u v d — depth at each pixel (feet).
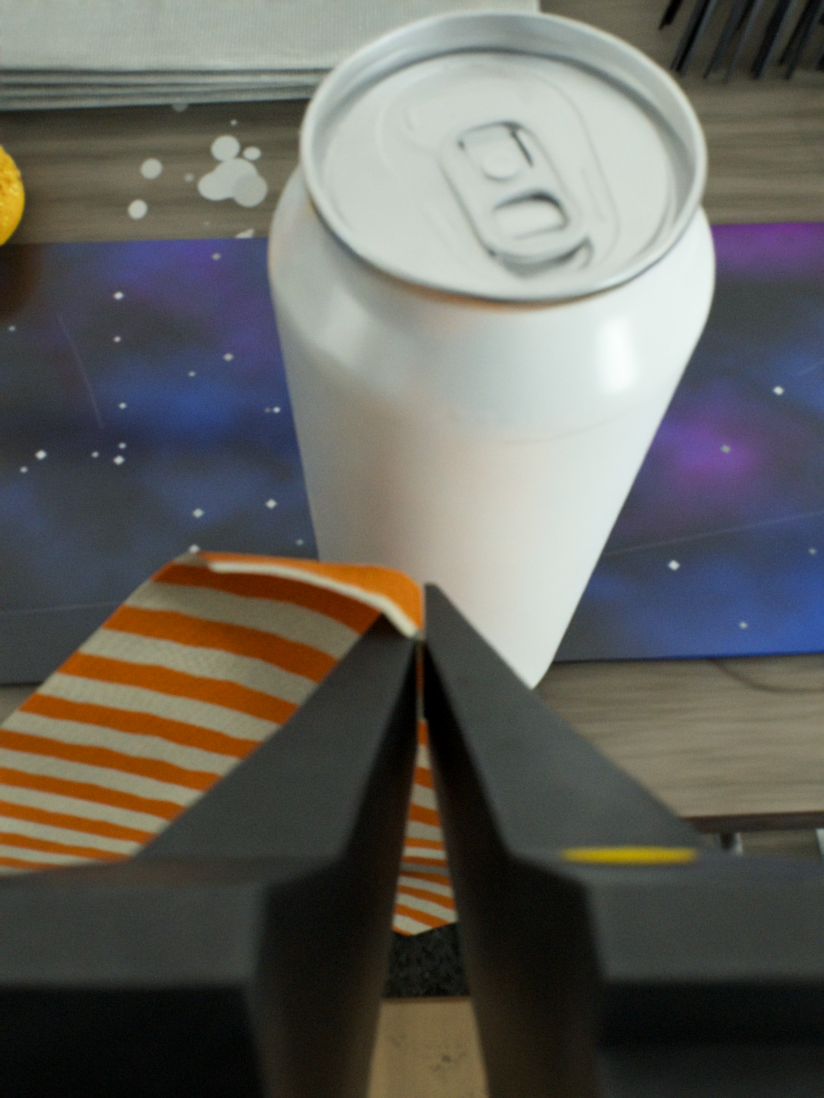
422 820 0.785
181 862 0.218
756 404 1.020
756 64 1.258
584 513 0.508
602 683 0.894
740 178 1.181
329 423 0.460
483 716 0.300
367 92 0.437
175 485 0.969
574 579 0.615
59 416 1.005
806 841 2.870
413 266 0.385
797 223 1.134
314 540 0.943
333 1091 0.250
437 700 0.343
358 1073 0.289
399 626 0.354
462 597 0.573
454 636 0.357
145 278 1.088
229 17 1.188
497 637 0.644
